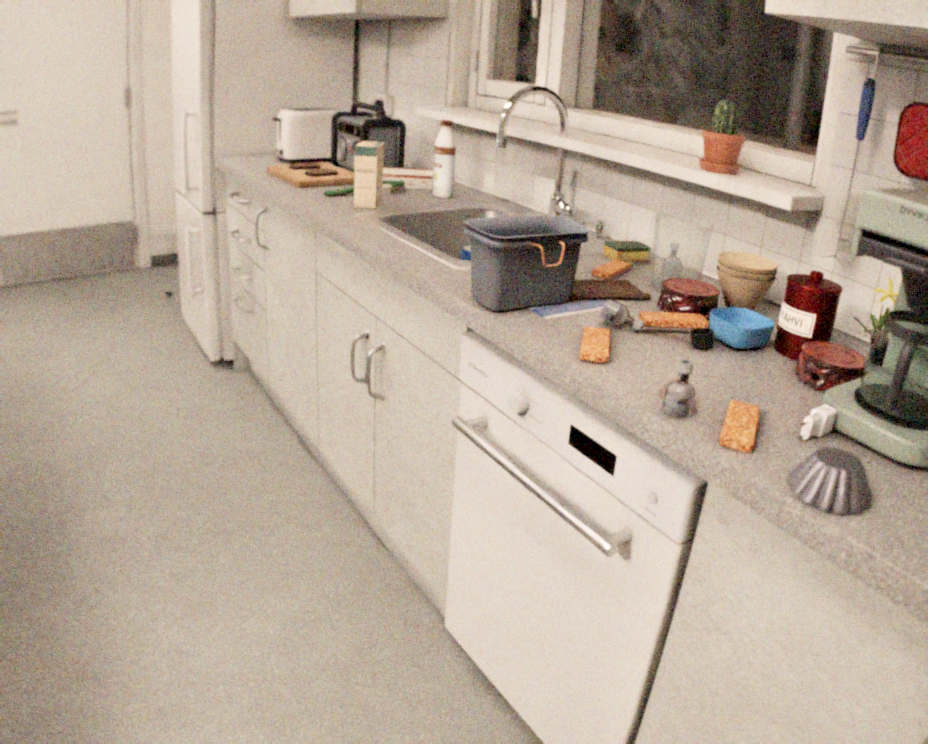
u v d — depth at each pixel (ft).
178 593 6.134
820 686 2.710
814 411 3.082
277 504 7.515
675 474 3.235
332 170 7.818
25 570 6.124
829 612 2.648
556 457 4.006
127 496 7.383
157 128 13.695
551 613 4.274
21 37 11.675
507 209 6.824
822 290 3.726
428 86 8.301
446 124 7.032
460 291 4.607
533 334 4.013
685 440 3.051
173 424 8.855
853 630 2.555
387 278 5.577
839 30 3.530
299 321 7.517
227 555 6.687
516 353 4.036
